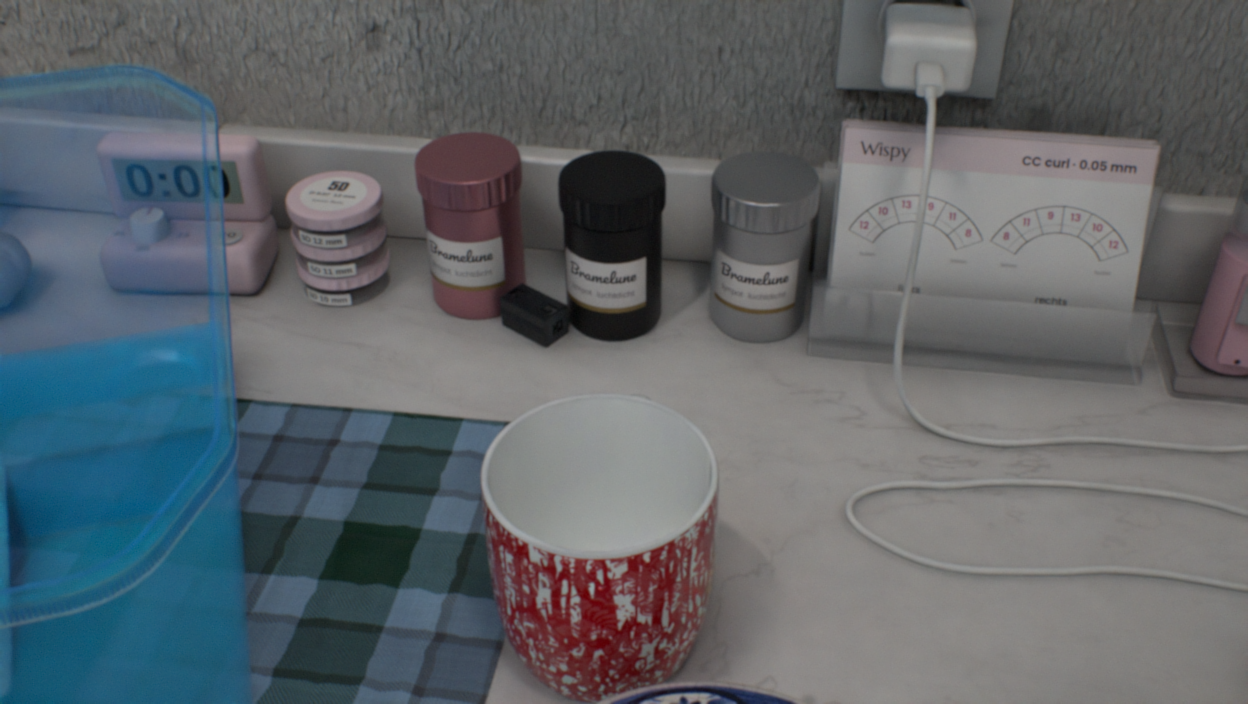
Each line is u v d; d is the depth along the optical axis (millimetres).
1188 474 587
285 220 744
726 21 648
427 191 636
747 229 620
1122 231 625
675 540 431
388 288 702
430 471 585
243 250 679
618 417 493
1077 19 622
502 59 679
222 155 673
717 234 640
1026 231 631
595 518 524
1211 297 627
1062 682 495
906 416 619
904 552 544
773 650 507
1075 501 573
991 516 565
